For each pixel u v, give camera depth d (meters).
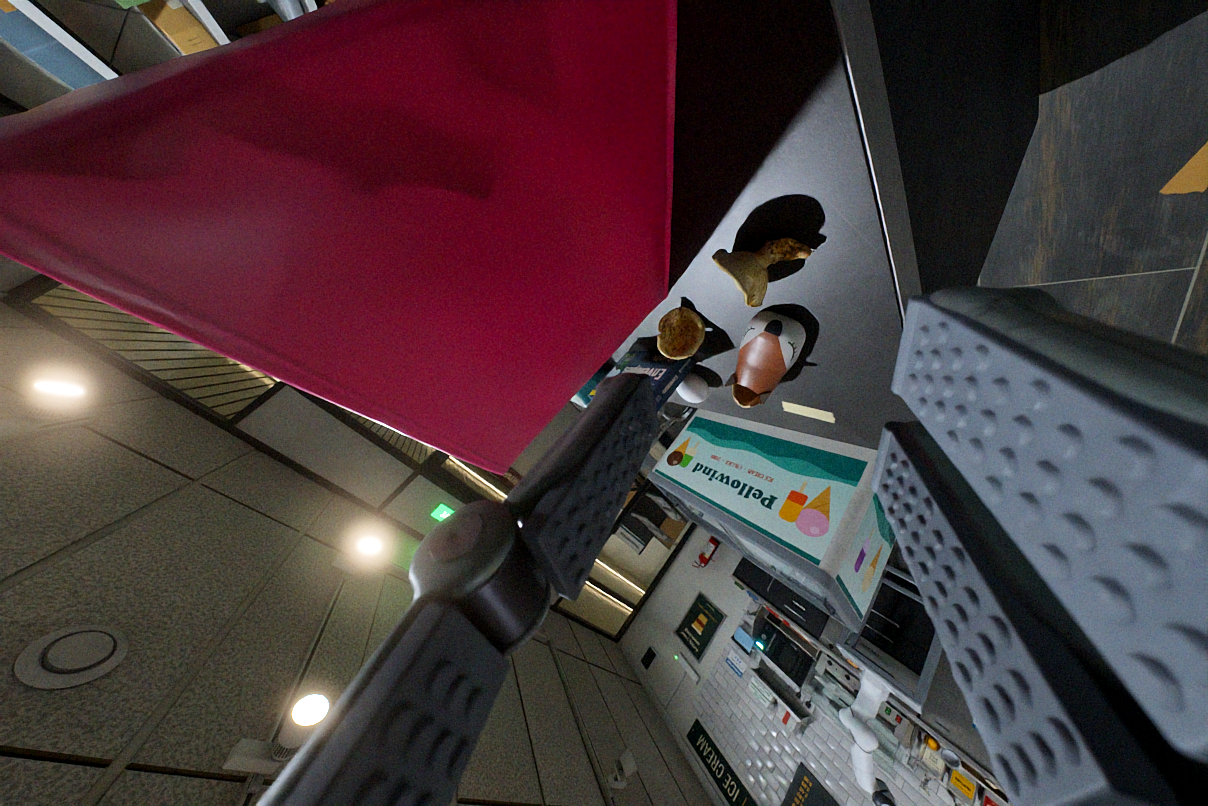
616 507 0.059
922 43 0.212
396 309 0.132
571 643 3.142
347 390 0.134
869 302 0.210
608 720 2.487
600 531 0.053
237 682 1.062
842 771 2.266
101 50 1.123
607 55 0.141
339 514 2.187
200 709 0.943
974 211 0.330
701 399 0.437
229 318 0.094
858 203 0.172
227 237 0.085
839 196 0.176
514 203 0.147
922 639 2.106
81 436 1.315
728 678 3.096
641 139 0.191
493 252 0.154
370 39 0.087
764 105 0.168
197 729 0.905
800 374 0.310
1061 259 0.681
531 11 0.110
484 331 0.177
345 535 2.063
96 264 0.071
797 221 0.202
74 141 0.062
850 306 0.221
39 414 1.130
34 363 1.405
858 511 1.314
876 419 0.284
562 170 0.157
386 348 0.138
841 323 0.236
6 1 0.779
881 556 1.518
